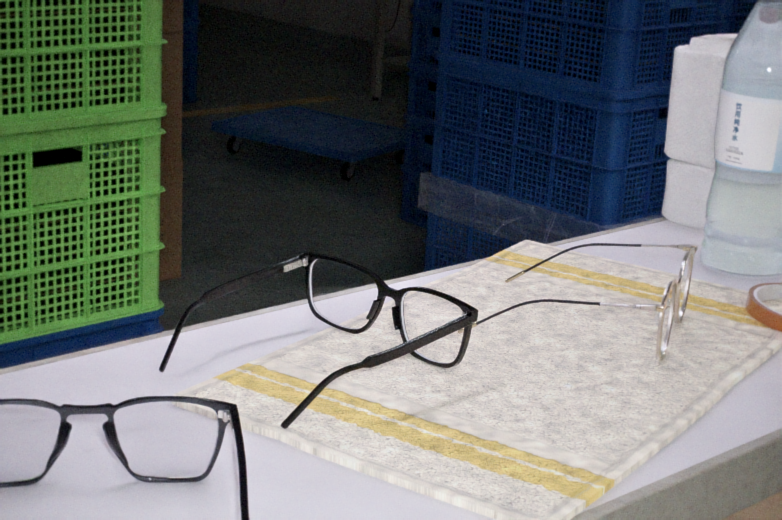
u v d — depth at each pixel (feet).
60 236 9.002
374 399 2.595
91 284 9.420
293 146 19.053
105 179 9.120
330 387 2.637
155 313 9.614
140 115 9.131
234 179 18.650
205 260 15.301
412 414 2.541
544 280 3.324
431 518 2.200
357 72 26.747
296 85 25.153
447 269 3.401
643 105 12.659
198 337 2.882
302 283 14.753
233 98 23.729
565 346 2.915
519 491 2.274
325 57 28.141
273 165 19.494
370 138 19.536
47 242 8.948
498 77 13.343
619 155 12.603
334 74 26.407
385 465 2.337
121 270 9.606
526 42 13.248
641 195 12.986
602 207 12.712
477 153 13.691
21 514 2.137
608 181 12.634
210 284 14.553
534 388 2.690
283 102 23.642
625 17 12.217
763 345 2.989
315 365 2.737
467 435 2.468
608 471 2.364
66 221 9.197
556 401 2.636
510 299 3.173
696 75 3.796
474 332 2.961
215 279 14.714
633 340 2.972
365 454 2.372
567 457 2.407
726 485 2.481
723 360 2.890
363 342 2.869
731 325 3.098
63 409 2.201
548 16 12.776
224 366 2.742
